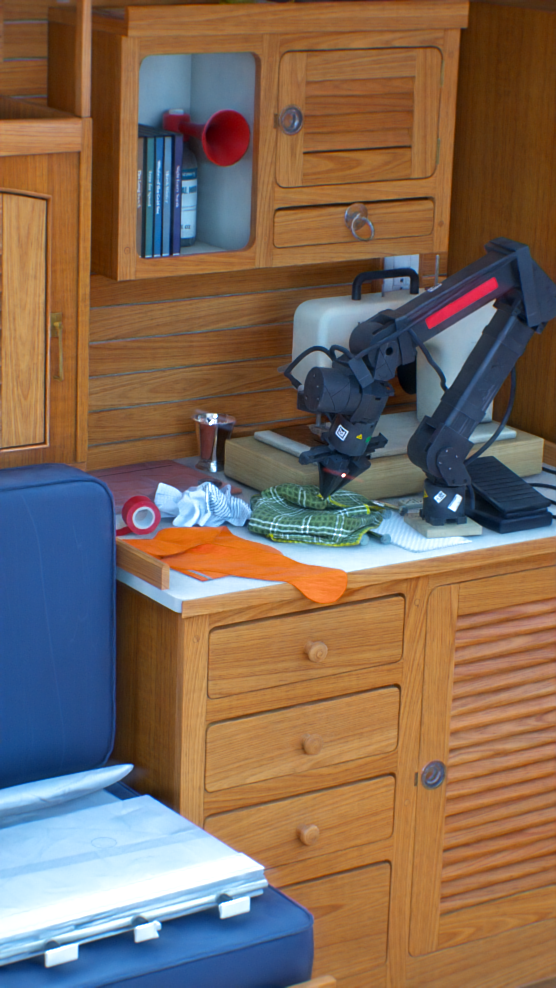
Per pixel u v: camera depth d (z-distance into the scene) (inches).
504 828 144.66
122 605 132.81
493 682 141.22
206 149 140.92
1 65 132.87
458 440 137.13
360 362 133.02
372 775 137.48
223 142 142.46
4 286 125.27
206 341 153.13
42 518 125.73
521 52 153.08
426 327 134.48
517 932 147.29
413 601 135.86
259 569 131.20
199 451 150.35
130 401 151.10
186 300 151.57
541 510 140.70
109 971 110.46
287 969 115.54
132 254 138.31
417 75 146.30
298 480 141.79
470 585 137.95
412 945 142.63
